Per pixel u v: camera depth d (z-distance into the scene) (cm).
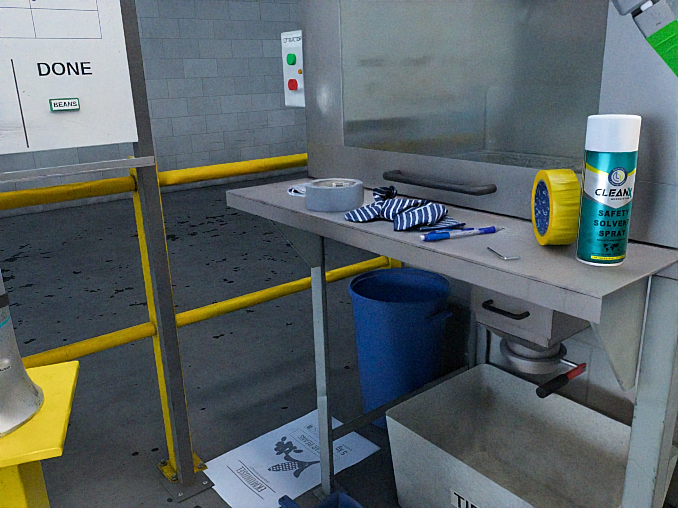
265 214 121.3
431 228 94.0
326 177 140.5
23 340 285.4
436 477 149.4
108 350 271.8
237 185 673.3
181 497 174.0
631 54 79.7
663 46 54.9
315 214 108.2
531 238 88.5
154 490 178.2
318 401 165.0
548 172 81.4
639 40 78.5
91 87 137.3
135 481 182.5
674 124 77.3
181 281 361.0
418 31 108.6
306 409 218.7
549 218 80.5
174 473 181.9
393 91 117.3
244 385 237.1
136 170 152.5
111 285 358.0
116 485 181.0
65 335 289.5
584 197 74.7
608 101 83.5
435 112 109.8
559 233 80.3
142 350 270.7
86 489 179.7
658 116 78.6
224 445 198.9
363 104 125.2
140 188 152.9
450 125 107.6
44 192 144.1
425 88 110.5
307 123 142.0
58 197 146.3
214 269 381.5
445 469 145.4
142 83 145.2
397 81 115.5
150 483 181.4
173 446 181.3
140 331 167.5
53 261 409.9
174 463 184.0
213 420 213.6
